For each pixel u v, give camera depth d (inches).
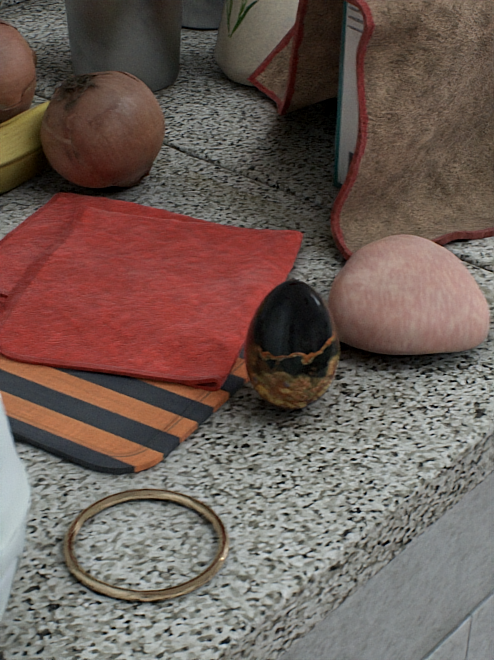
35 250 31.14
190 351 27.40
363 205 31.61
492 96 32.53
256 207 33.52
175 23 38.81
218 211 33.31
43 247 31.30
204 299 28.92
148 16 37.92
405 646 29.97
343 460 25.20
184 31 43.50
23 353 27.49
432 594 30.10
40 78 40.10
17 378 26.96
